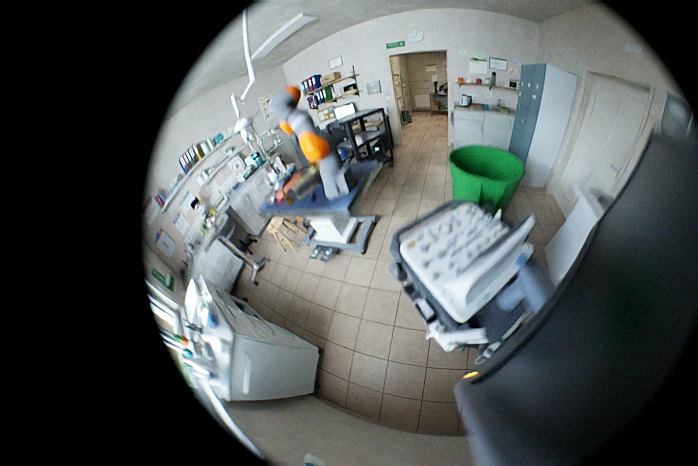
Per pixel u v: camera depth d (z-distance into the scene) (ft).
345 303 4.119
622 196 0.596
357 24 3.384
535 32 2.849
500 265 1.793
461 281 1.358
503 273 1.854
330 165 2.875
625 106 1.317
